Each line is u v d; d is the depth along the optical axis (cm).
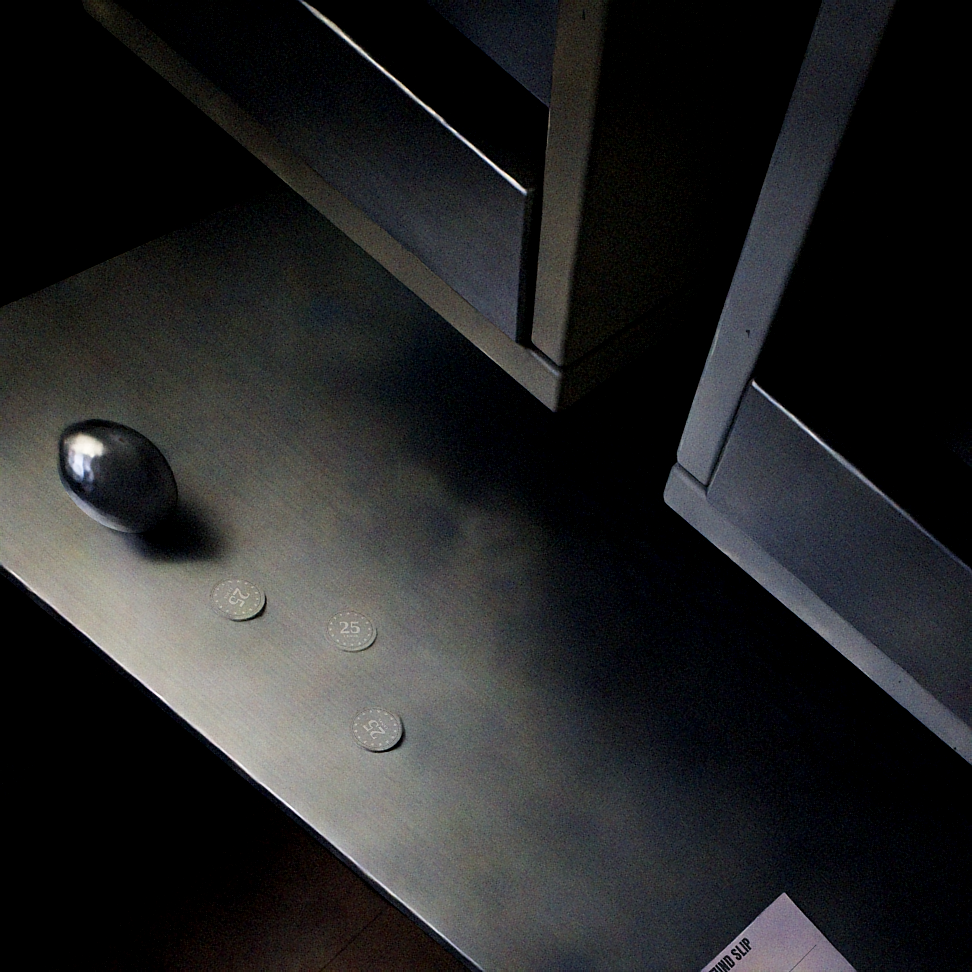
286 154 25.6
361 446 36.4
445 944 31.3
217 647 31.8
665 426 41.7
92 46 42.5
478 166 21.2
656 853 34.2
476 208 22.2
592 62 17.8
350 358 37.7
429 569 35.4
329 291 38.5
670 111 20.6
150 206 50.1
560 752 34.4
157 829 85.5
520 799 33.3
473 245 23.2
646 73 19.0
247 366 36.0
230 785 88.9
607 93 18.4
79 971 79.6
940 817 38.8
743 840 35.6
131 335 34.9
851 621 25.1
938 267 27.0
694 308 29.4
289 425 35.7
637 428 41.1
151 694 30.8
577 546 37.9
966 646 23.0
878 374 28.5
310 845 89.2
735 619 39.1
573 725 35.0
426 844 31.7
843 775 38.1
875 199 19.5
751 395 21.3
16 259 46.3
